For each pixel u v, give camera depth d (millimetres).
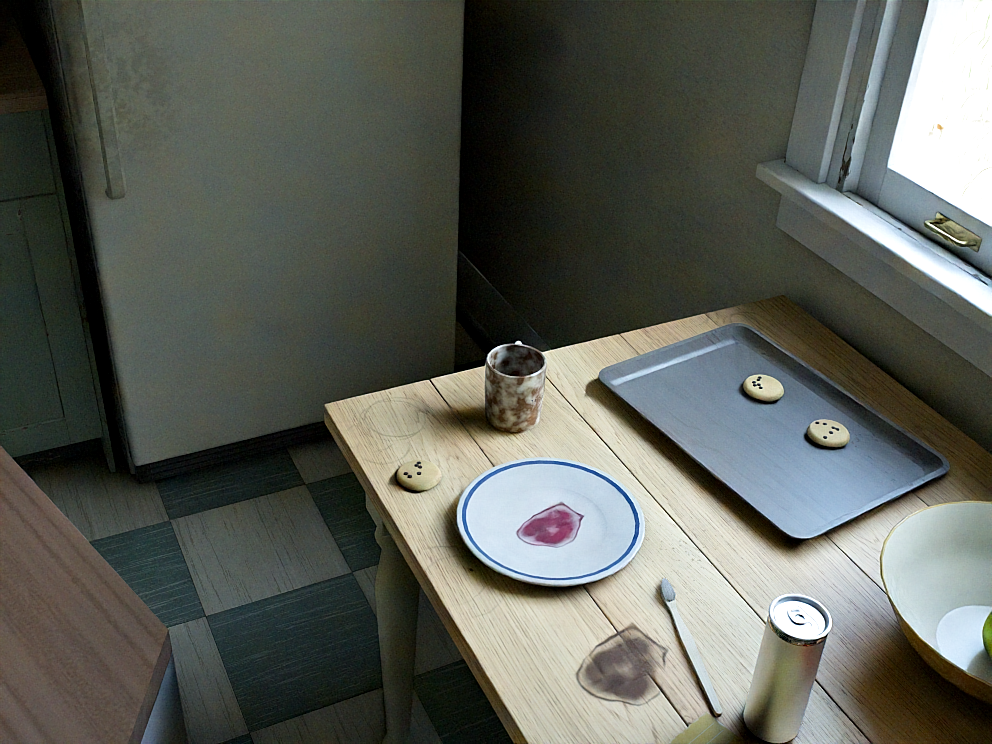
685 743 1144
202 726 2051
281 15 2089
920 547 1319
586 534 1393
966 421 1641
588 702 1191
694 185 2121
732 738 1151
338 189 2332
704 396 1648
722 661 1244
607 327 2540
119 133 2072
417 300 2571
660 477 1497
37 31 2270
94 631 1599
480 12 2769
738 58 1925
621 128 2306
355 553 2430
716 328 1764
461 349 3090
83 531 2447
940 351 1657
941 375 1666
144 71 2033
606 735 1158
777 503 1462
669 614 1298
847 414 1627
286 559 2406
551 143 2588
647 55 2166
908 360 1720
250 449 2646
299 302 2435
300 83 2175
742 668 1238
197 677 2140
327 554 2423
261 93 2151
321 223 2356
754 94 1908
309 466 2658
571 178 2540
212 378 2439
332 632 2246
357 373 2606
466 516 1391
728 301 2104
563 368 1695
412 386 1640
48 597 1647
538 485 1459
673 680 1220
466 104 2960
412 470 1465
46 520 1778
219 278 2319
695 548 1389
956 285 1545
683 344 1725
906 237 1655
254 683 2135
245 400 2507
